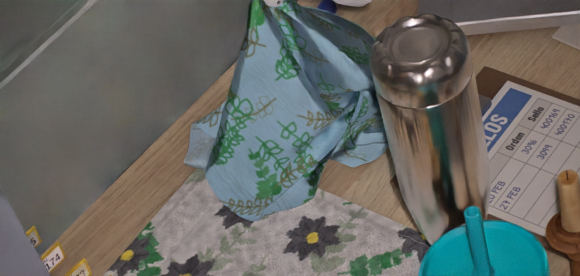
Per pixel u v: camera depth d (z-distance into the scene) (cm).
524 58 123.0
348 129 119.2
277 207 114.6
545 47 123.3
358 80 116.0
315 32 115.8
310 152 118.8
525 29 124.9
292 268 112.1
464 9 126.5
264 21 115.0
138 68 125.7
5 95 114.1
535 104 117.9
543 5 124.2
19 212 120.1
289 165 118.4
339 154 118.5
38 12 113.8
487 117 118.3
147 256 117.1
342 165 119.4
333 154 119.0
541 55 122.7
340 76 116.5
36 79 116.3
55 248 112.3
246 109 117.5
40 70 116.3
